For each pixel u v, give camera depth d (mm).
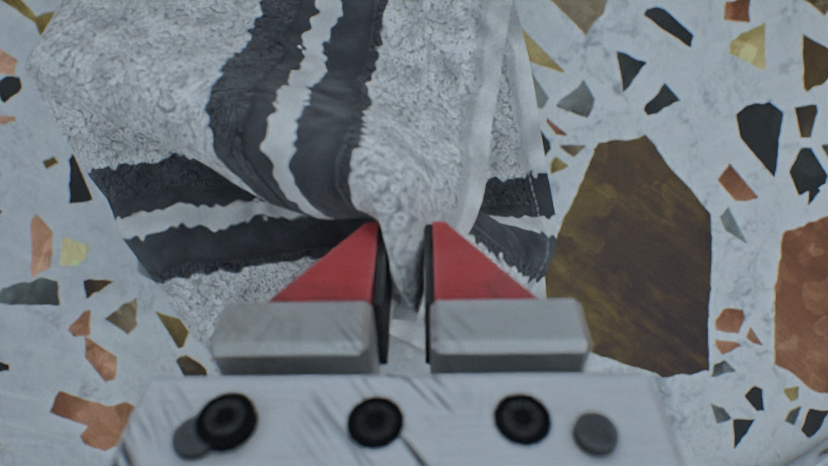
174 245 178
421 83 170
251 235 181
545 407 79
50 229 195
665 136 200
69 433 204
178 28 164
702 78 198
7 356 200
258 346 91
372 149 128
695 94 199
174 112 141
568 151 199
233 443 74
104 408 203
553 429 77
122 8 169
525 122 187
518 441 75
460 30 172
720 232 205
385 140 137
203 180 183
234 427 75
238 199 183
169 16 168
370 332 94
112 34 160
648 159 201
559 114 198
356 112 149
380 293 110
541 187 192
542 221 193
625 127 199
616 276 205
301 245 184
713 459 215
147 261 181
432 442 75
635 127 199
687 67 197
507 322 93
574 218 202
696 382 211
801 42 198
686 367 210
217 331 93
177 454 74
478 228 161
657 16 195
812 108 201
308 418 78
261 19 172
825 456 209
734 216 204
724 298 208
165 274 179
